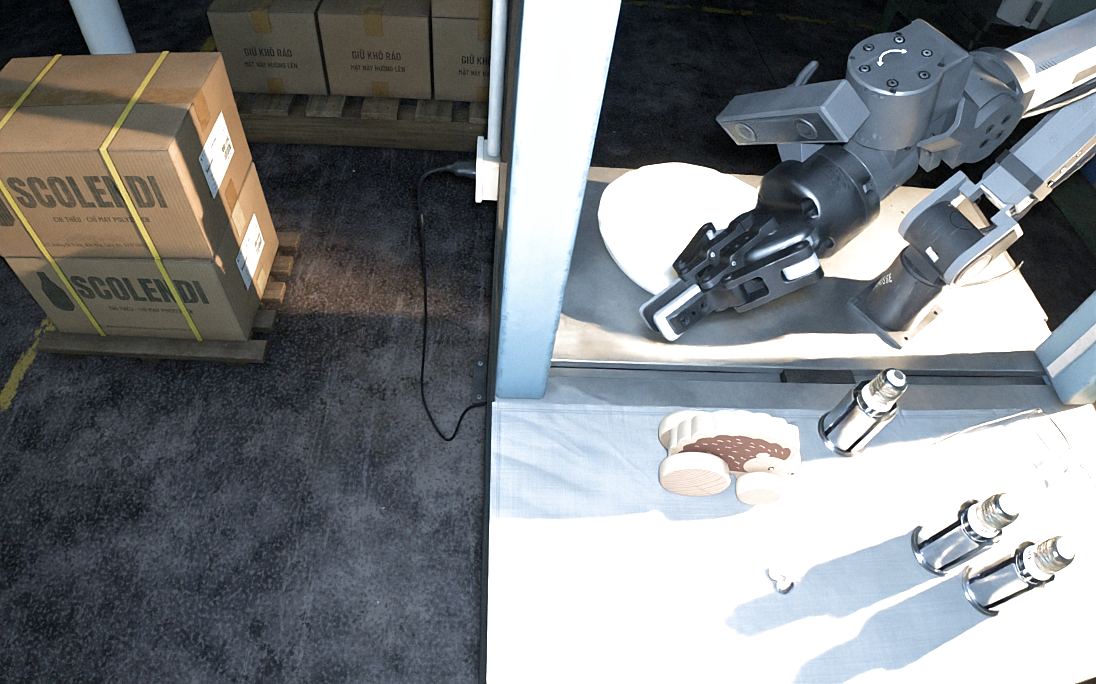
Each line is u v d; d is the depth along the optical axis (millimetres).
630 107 2187
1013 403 643
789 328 691
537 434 588
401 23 1721
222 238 1242
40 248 1151
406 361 1455
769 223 414
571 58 330
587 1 306
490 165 912
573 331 669
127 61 1156
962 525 485
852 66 381
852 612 497
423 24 1724
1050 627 487
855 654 475
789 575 514
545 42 323
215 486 1233
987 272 773
